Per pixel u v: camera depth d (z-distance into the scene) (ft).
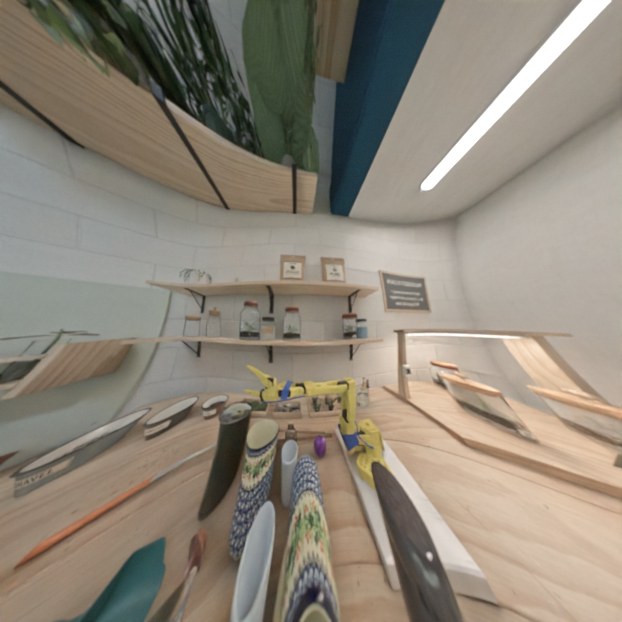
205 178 2.560
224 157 2.304
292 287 2.342
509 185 3.211
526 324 2.787
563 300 2.651
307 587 0.625
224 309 2.574
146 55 2.308
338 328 2.751
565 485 1.487
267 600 0.793
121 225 2.636
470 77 2.170
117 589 0.903
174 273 2.573
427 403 1.869
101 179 2.737
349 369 2.642
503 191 3.232
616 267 2.528
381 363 2.729
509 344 2.376
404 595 0.625
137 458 1.403
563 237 2.734
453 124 2.370
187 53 2.436
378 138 2.230
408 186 2.767
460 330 2.136
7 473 1.999
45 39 2.180
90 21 2.026
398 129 2.232
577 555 1.140
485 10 1.973
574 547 1.164
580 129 2.945
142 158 2.622
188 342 2.379
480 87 2.245
